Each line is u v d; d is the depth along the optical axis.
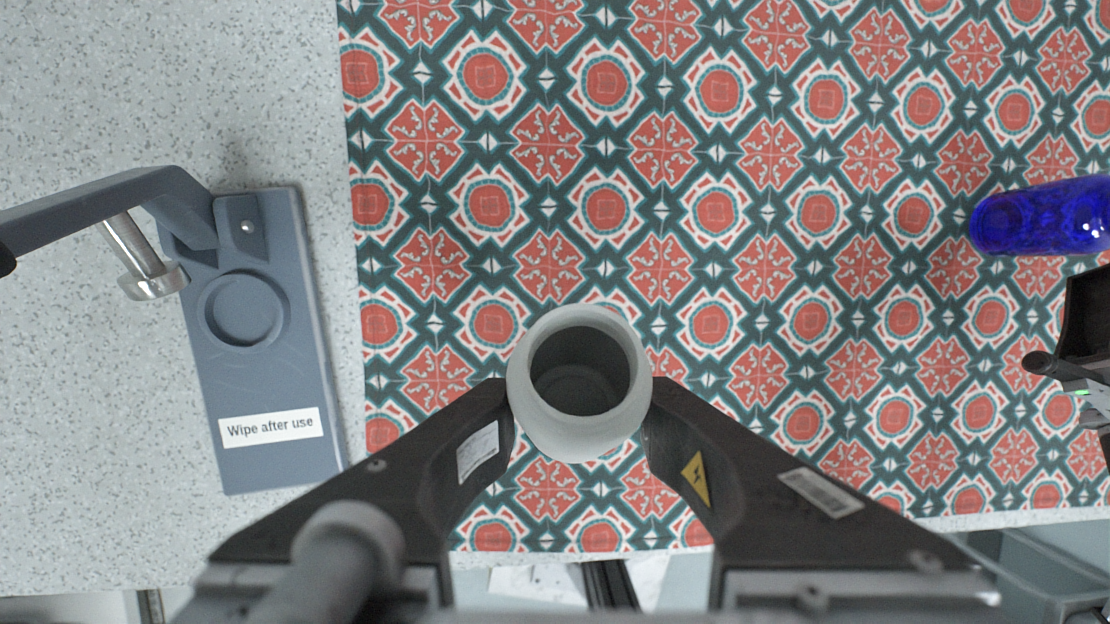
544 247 0.298
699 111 0.298
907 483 0.353
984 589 0.058
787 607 0.059
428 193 0.285
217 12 0.260
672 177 0.301
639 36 0.288
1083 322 0.238
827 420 0.338
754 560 0.064
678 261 0.309
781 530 0.070
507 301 0.300
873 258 0.325
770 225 0.313
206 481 0.294
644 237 0.304
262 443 0.282
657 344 0.315
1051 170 0.333
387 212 0.284
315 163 0.277
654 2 0.286
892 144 0.316
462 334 0.299
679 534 0.336
